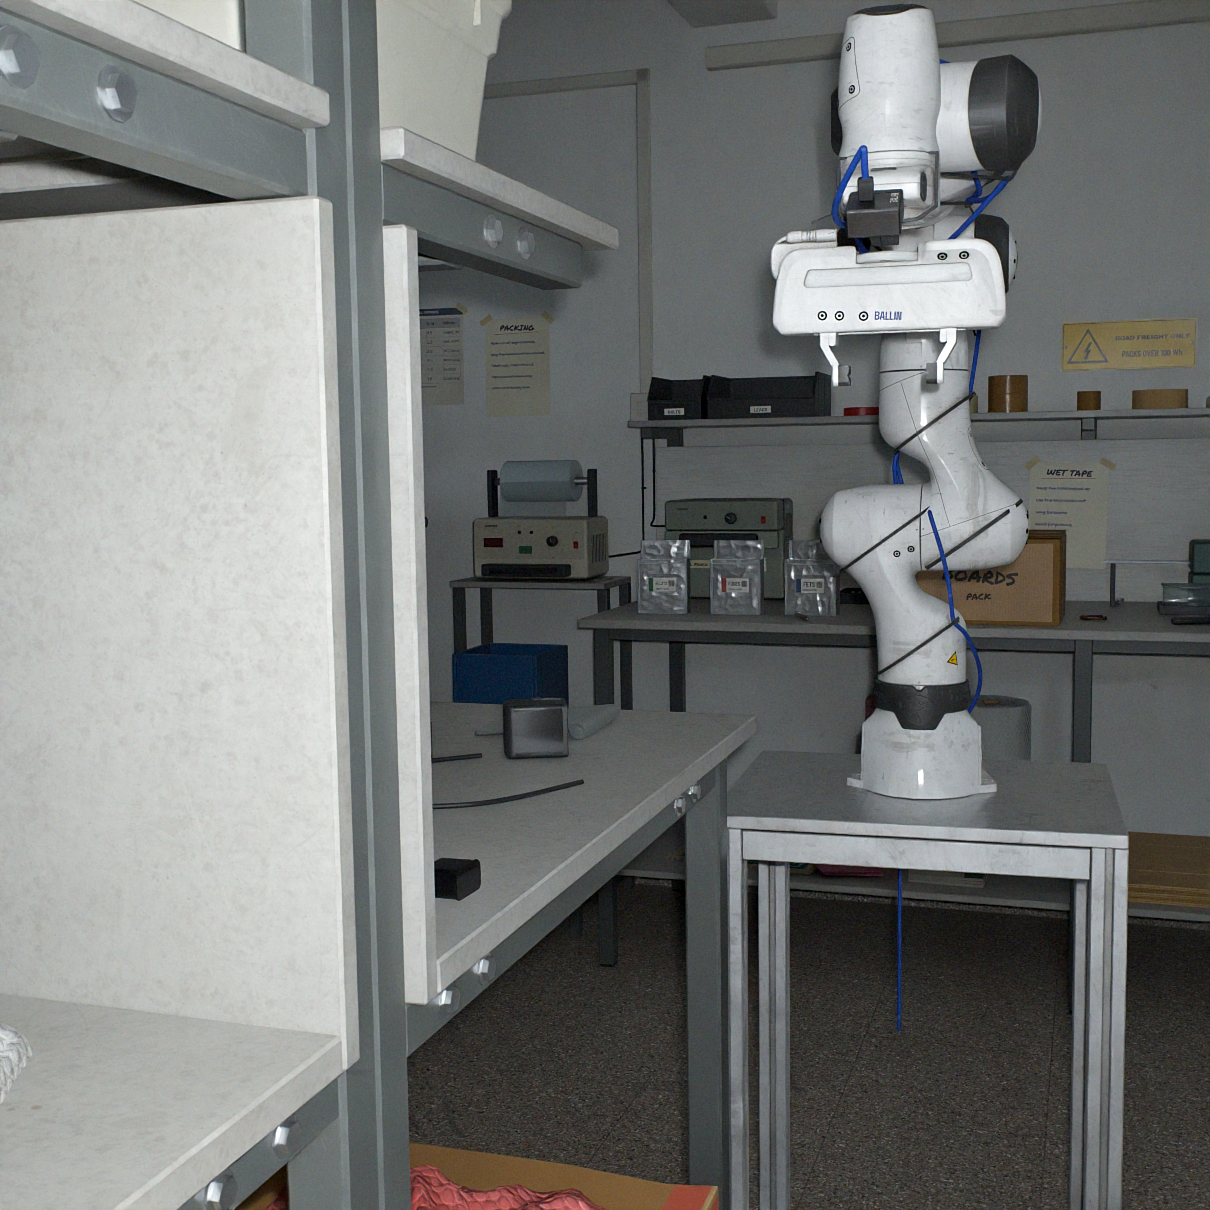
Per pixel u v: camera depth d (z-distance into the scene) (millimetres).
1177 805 3967
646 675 4412
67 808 825
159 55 617
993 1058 3142
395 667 863
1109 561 3743
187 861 803
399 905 869
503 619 4542
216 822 794
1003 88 1278
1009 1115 2870
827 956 3798
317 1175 818
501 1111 2920
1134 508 3855
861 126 1245
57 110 575
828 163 4095
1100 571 3897
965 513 1772
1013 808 1753
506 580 4268
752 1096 2972
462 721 1719
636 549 4383
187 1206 672
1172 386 3869
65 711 819
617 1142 2780
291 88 715
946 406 1774
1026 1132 2797
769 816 1731
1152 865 3546
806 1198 2560
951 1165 2671
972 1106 2912
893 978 3632
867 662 4196
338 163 784
